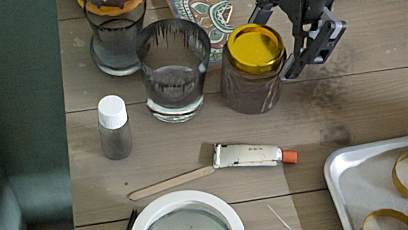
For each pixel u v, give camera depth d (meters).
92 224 0.792
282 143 0.859
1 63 1.259
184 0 0.988
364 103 0.898
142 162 0.840
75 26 0.970
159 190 0.815
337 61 0.939
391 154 0.845
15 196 1.617
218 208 0.736
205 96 0.901
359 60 0.941
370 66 0.935
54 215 1.716
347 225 0.772
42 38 1.228
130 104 0.894
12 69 1.277
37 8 1.171
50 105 1.378
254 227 0.791
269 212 0.802
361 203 0.808
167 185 0.819
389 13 0.994
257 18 0.864
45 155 1.509
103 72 0.922
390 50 0.953
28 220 1.712
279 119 0.881
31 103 1.363
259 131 0.870
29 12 1.174
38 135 1.448
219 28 0.957
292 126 0.875
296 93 0.906
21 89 1.325
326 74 0.926
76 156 0.844
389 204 0.808
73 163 0.838
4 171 1.517
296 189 0.821
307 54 0.790
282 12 0.992
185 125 0.873
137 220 0.727
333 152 0.829
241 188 0.821
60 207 1.691
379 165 0.839
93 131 0.866
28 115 1.390
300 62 0.812
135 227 0.722
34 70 1.290
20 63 1.268
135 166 0.837
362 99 0.902
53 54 1.265
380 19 0.987
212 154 0.848
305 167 0.839
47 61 1.277
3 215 1.436
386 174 0.832
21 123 1.407
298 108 0.892
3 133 1.422
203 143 0.858
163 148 0.852
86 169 0.833
